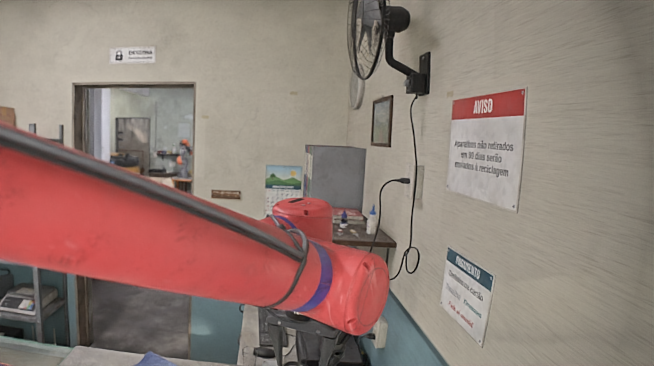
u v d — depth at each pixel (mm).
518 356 702
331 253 467
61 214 242
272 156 2671
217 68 2662
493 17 847
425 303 1208
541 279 661
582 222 563
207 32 2645
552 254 636
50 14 2795
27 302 2735
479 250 906
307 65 2572
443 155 1141
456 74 1056
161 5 2670
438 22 1169
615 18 477
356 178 2095
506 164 801
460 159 1023
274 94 2625
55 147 207
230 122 2689
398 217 1527
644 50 426
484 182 893
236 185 2729
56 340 3081
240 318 2828
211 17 2630
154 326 3649
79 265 267
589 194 549
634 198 453
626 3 450
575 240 577
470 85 975
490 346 812
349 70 2535
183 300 4257
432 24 1217
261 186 2704
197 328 2886
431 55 1233
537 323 657
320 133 2608
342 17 2504
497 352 780
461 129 1020
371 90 1994
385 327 1559
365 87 2119
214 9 2621
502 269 799
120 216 269
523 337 695
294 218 630
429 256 1208
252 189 2716
